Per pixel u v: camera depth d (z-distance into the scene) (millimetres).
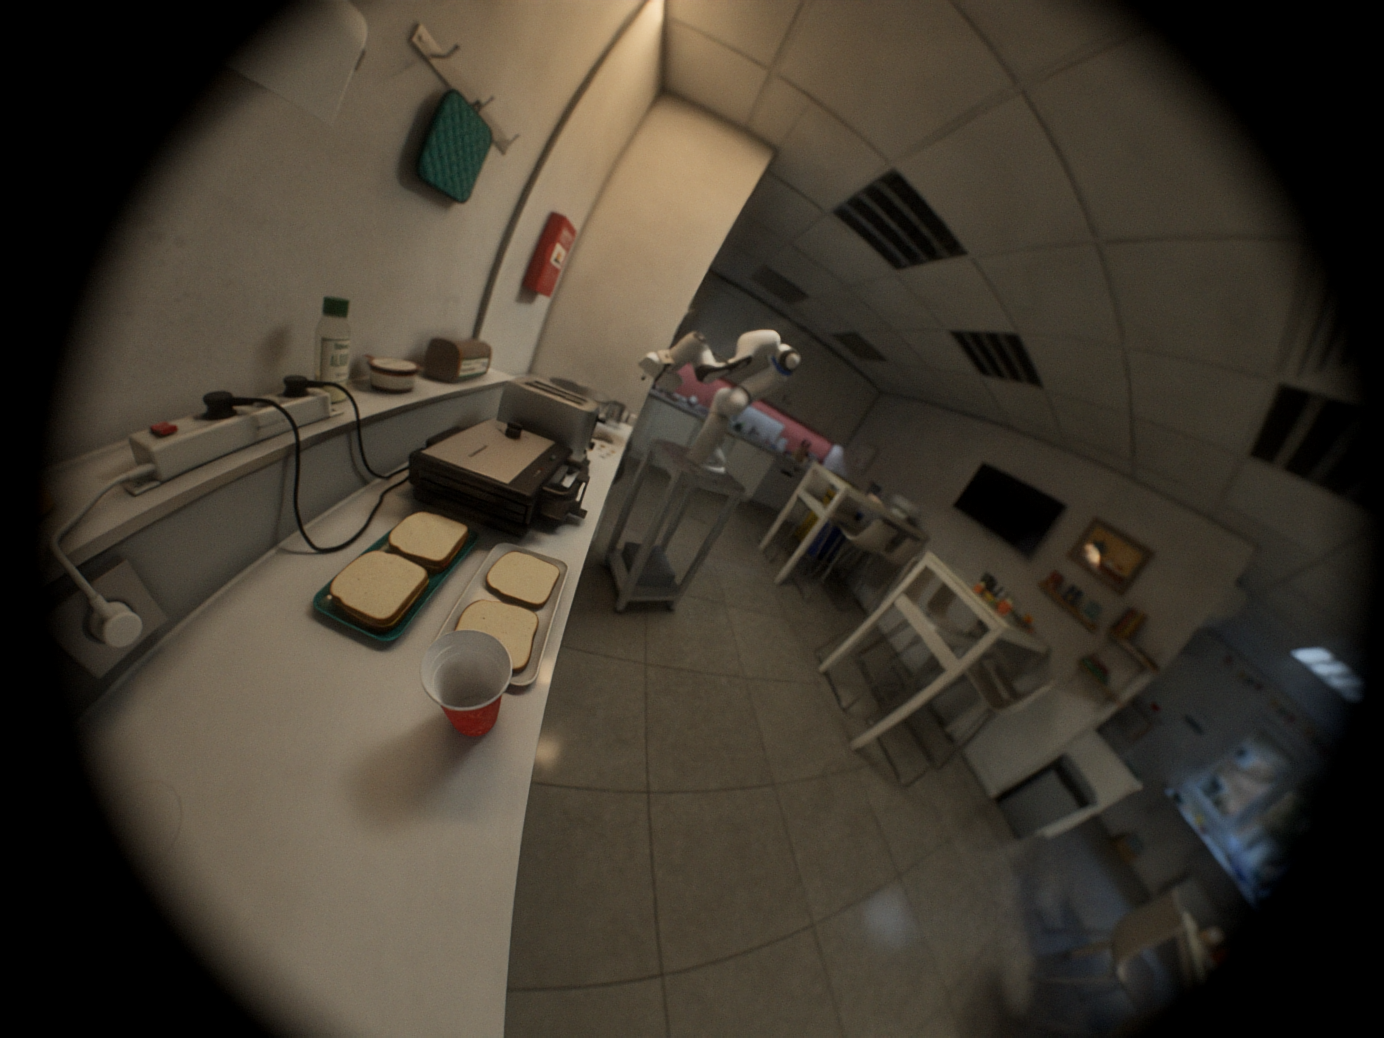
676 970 388
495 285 657
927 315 1587
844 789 1165
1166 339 392
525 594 391
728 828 854
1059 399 1252
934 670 2232
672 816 828
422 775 166
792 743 1322
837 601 2985
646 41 358
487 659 238
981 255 837
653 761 988
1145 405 677
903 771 1375
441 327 558
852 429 4282
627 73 438
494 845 154
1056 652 1377
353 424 290
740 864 742
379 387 376
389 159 175
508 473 456
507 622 339
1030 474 1899
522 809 193
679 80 584
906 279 1373
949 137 433
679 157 858
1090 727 976
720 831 835
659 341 1328
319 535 254
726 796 970
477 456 448
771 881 707
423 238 347
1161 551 872
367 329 341
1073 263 519
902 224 994
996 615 1030
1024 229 564
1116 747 901
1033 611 1633
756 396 1284
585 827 682
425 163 223
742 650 1778
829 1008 314
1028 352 1164
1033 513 1758
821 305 2463
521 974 261
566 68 286
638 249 1079
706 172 913
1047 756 1137
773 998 345
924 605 2568
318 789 98
